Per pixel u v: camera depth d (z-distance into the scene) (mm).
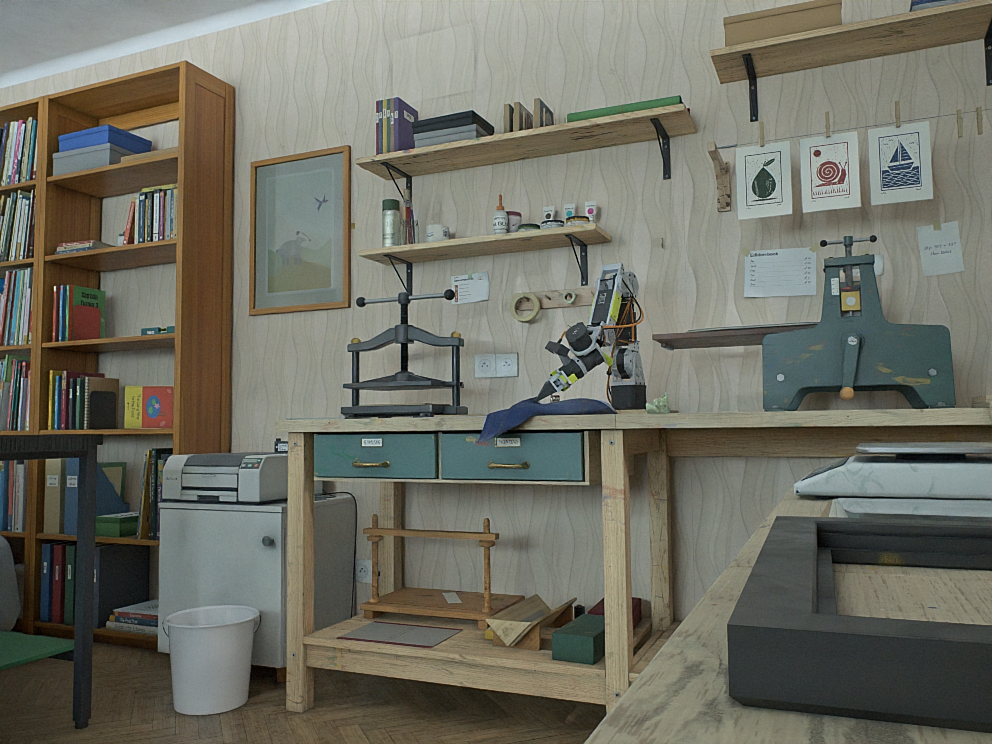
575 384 2729
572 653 2080
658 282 2638
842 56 2406
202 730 2227
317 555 2799
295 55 3290
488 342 2867
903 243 2357
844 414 1796
